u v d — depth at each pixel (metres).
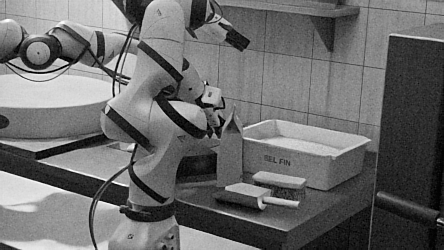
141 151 2.625
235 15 3.033
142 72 1.915
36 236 2.085
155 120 1.889
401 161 1.306
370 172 2.733
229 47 3.073
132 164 1.966
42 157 2.724
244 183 2.392
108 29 3.399
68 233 2.114
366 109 2.799
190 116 1.890
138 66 1.931
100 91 3.117
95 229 2.150
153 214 1.933
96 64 2.499
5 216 2.211
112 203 2.579
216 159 2.630
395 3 2.674
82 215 2.245
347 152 2.541
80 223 2.187
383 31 2.715
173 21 1.935
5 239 2.056
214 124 2.674
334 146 2.777
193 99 2.561
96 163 2.688
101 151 2.828
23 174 2.794
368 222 2.769
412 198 1.307
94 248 2.027
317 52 2.867
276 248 2.244
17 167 2.806
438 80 1.248
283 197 2.441
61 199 2.364
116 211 2.288
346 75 2.819
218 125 2.678
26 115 2.817
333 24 2.809
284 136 2.883
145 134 1.900
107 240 2.081
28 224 2.162
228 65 3.090
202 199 2.390
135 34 3.321
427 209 1.119
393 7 2.680
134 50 2.594
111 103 1.922
